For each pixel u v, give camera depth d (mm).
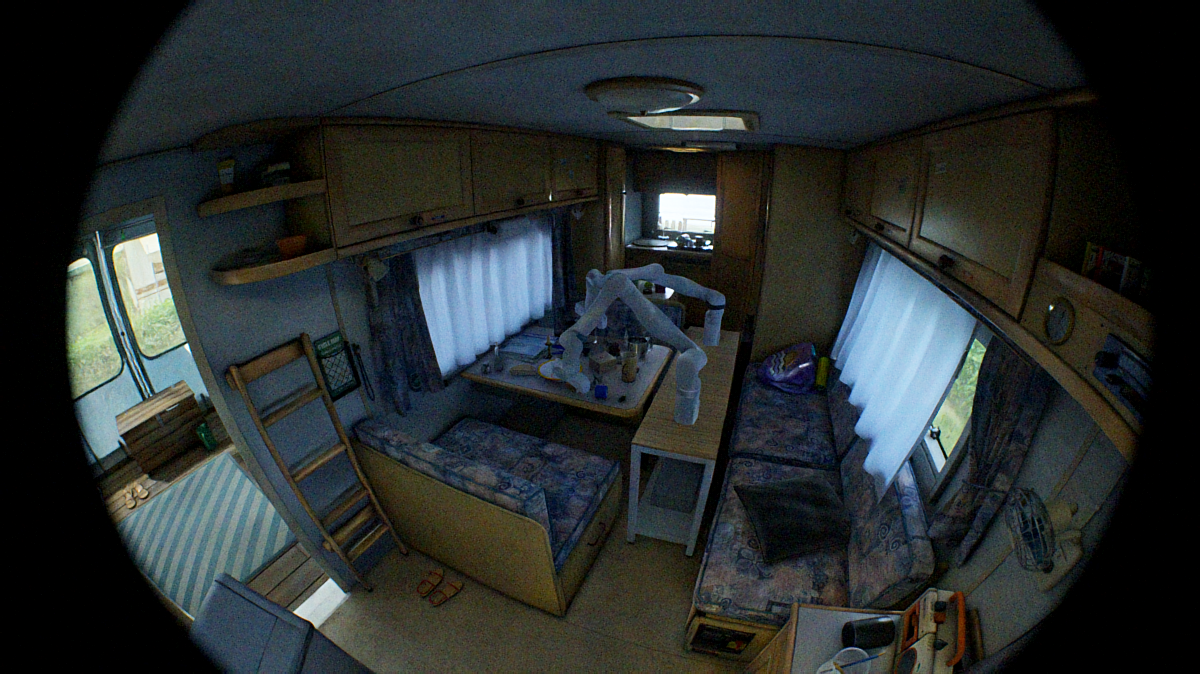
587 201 2439
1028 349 397
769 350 2549
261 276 778
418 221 1193
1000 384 659
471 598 1374
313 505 1175
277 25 260
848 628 584
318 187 851
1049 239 372
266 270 782
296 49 345
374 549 1463
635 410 1677
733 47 506
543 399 1873
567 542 1287
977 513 678
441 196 1309
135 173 501
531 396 1900
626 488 2078
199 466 1763
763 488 1356
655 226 4505
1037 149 359
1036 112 340
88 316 4529
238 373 840
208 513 1435
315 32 314
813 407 2006
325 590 1251
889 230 1160
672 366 2001
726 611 1004
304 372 1151
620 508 1897
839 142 1616
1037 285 392
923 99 582
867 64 471
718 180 3353
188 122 456
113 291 1449
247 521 1488
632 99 806
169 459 1719
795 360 2205
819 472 1536
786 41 441
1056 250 371
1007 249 484
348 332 1322
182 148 612
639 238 4516
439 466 1181
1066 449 450
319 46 361
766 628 974
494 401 2325
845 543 1101
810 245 2202
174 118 397
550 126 1647
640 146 3119
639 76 739
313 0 238
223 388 859
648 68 671
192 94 339
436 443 1788
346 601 1230
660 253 3982
